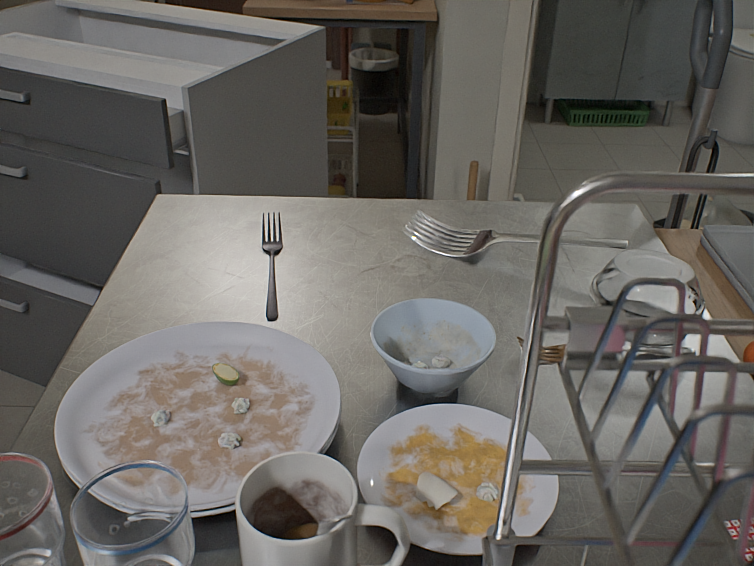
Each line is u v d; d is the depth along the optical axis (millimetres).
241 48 1967
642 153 3385
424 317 769
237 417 674
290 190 1902
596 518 603
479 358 718
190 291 871
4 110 1569
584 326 388
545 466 449
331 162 2923
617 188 350
